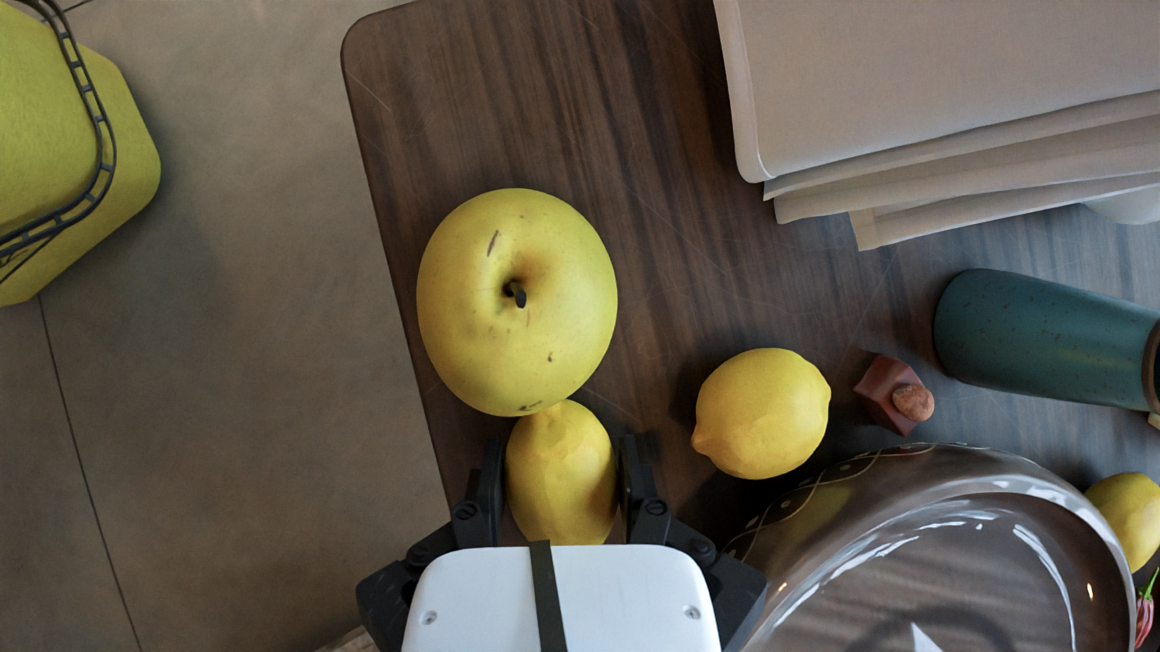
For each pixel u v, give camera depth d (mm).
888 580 269
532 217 236
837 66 247
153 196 993
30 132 655
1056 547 274
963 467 251
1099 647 276
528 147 300
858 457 283
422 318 237
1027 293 267
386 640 187
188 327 1001
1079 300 241
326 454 1023
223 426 1007
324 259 1020
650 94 305
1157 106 172
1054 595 278
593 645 164
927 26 220
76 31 976
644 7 305
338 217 1021
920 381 293
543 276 232
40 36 748
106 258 986
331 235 1021
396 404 1033
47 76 711
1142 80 169
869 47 237
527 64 300
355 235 1024
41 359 976
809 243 313
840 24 245
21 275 854
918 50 222
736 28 276
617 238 305
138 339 993
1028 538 274
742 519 312
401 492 1035
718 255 309
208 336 1004
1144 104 175
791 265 313
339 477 1026
